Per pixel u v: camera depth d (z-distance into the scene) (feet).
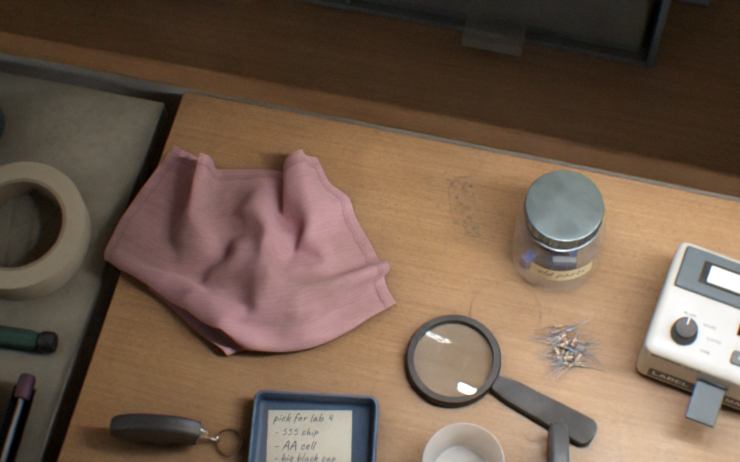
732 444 3.190
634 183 3.503
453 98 2.109
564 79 2.116
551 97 2.103
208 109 3.650
